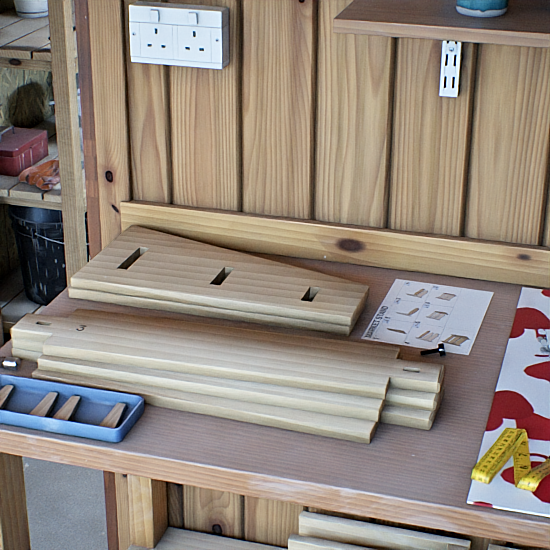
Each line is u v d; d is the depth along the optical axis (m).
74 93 3.076
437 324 1.687
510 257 1.800
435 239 1.822
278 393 1.448
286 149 1.853
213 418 1.452
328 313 1.650
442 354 1.593
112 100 1.891
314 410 1.437
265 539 2.163
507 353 1.604
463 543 1.984
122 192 1.951
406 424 1.436
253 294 1.704
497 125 1.745
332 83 1.790
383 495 1.308
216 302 1.694
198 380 1.476
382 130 1.797
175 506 2.192
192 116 1.876
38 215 3.591
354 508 1.324
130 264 1.833
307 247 1.889
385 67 1.758
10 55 3.055
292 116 1.829
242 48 1.813
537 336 1.650
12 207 3.478
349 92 1.789
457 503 1.295
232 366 1.478
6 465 1.533
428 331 1.667
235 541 2.149
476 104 1.743
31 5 3.380
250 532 2.167
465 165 1.785
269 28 1.784
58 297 1.761
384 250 1.853
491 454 1.351
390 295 1.774
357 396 1.443
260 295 1.701
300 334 1.657
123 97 1.883
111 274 1.764
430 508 1.296
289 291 1.714
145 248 1.857
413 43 1.732
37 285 3.463
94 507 2.752
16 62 3.107
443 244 1.822
